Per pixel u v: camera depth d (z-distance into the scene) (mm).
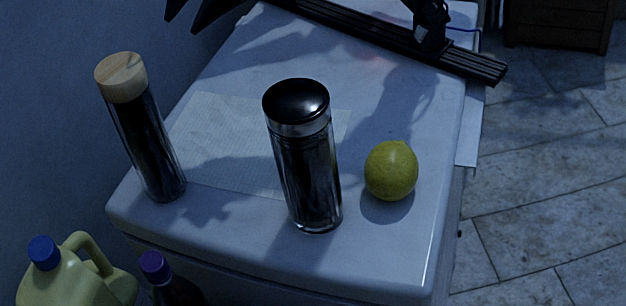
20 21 586
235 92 886
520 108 2175
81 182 724
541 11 2454
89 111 760
